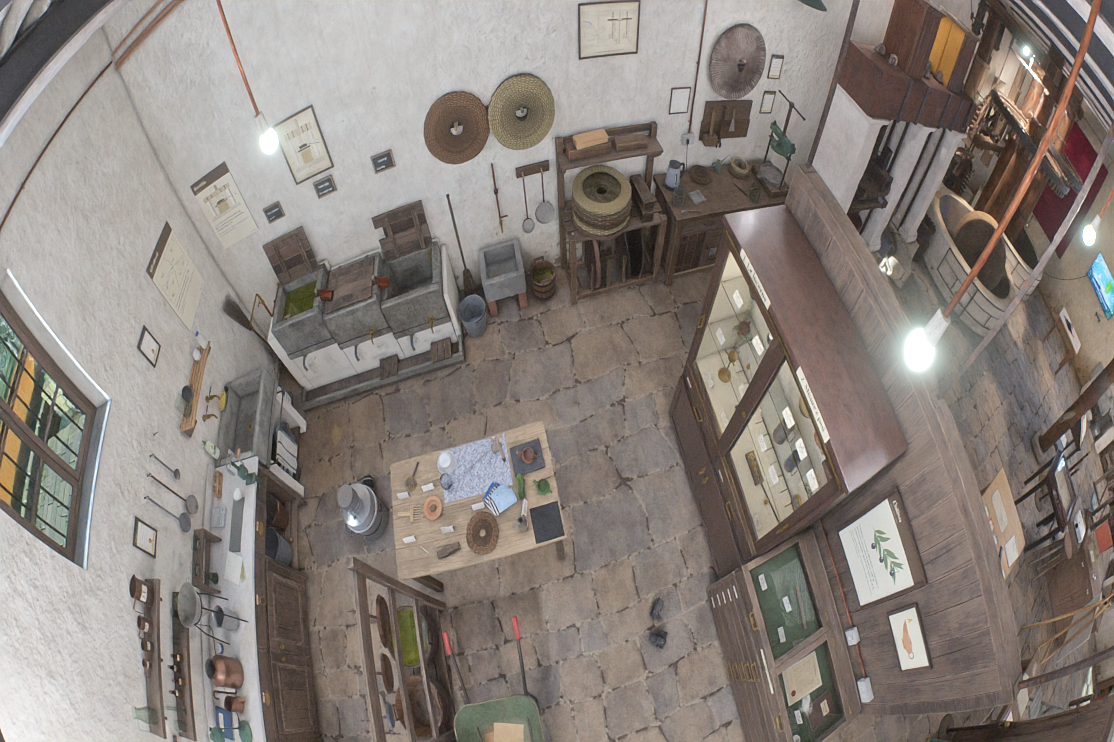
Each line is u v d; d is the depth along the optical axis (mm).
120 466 1405
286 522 3055
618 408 3782
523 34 2697
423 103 2842
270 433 2926
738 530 2552
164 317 2093
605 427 3701
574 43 2855
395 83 2638
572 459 3577
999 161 3852
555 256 4477
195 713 1444
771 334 1870
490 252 4092
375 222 3352
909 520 1443
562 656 2836
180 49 1543
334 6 2031
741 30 2983
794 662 1949
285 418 3428
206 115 2015
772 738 1923
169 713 1192
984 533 984
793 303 1804
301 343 3347
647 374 3933
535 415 3765
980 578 952
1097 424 2735
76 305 1071
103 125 1181
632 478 3486
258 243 3038
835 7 2840
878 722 2243
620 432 3674
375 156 2986
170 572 1700
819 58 3287
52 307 831
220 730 1359
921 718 2125
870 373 1619
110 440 1339
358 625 1593
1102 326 2657
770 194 3849
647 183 3988
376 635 2852
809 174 1908
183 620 1517
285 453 3035
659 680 2718
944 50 2458
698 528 3260
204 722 1495
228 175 2451
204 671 1706
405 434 3695
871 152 3070
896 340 1464
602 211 3458
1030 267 4354
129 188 1599
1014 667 678
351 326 3440
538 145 3454
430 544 2507
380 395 3884
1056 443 2859
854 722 2304
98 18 605
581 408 3789
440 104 2832
